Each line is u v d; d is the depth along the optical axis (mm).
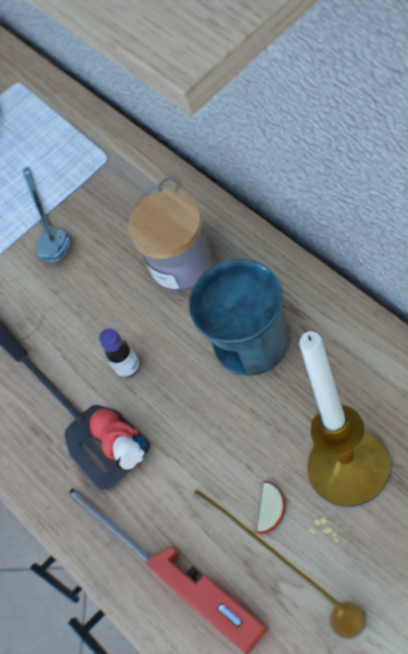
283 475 1172
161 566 1134
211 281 1209
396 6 791
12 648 2027
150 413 1245
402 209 1040
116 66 1380
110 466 1213
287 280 1288
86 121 1480
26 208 1428
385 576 1096
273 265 1302
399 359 1206
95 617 1236
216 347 1258
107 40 617
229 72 602
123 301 1326
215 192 1373
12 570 2101
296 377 1224
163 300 1314
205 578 1117
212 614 1097
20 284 1374
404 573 1093
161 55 602
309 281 1280
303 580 1113
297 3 609
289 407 1209
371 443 1159
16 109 1518
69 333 1322
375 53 863
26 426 1274
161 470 1208
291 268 1294
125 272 1346
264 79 1063
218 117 1236
